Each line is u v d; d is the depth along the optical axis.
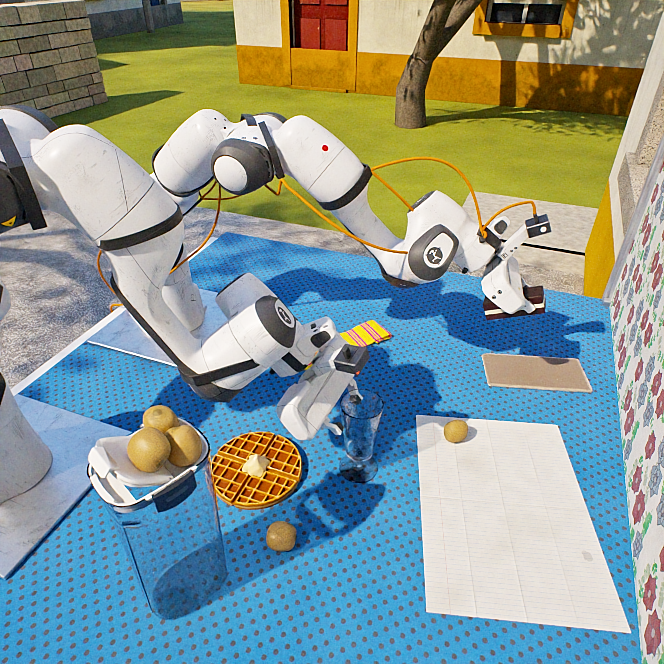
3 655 0.733
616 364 1.241
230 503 0.926
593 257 3.120
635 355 1.100
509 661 0.726
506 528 0.895
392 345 1.320
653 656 0.693
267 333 0.735
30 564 0.843
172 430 0.626
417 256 0.980
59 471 0.984
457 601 0.793
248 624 0.766
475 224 1.025
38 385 1.197
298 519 0.910
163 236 0.635
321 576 0.826
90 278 3.327
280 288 1.549
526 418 1.110
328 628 0.762
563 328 1.380
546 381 1.194
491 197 4.464
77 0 7.078
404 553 0.858
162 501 0.603
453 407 1.137
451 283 1.572
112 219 0.603
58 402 1.151
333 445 1.049
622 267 1.410
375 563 0.844
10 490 0.929
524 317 1.423
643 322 1.098
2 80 6.321
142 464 0.590
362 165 0.965
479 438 1.063
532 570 0.833
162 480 0.603
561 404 1.145
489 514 0.918
